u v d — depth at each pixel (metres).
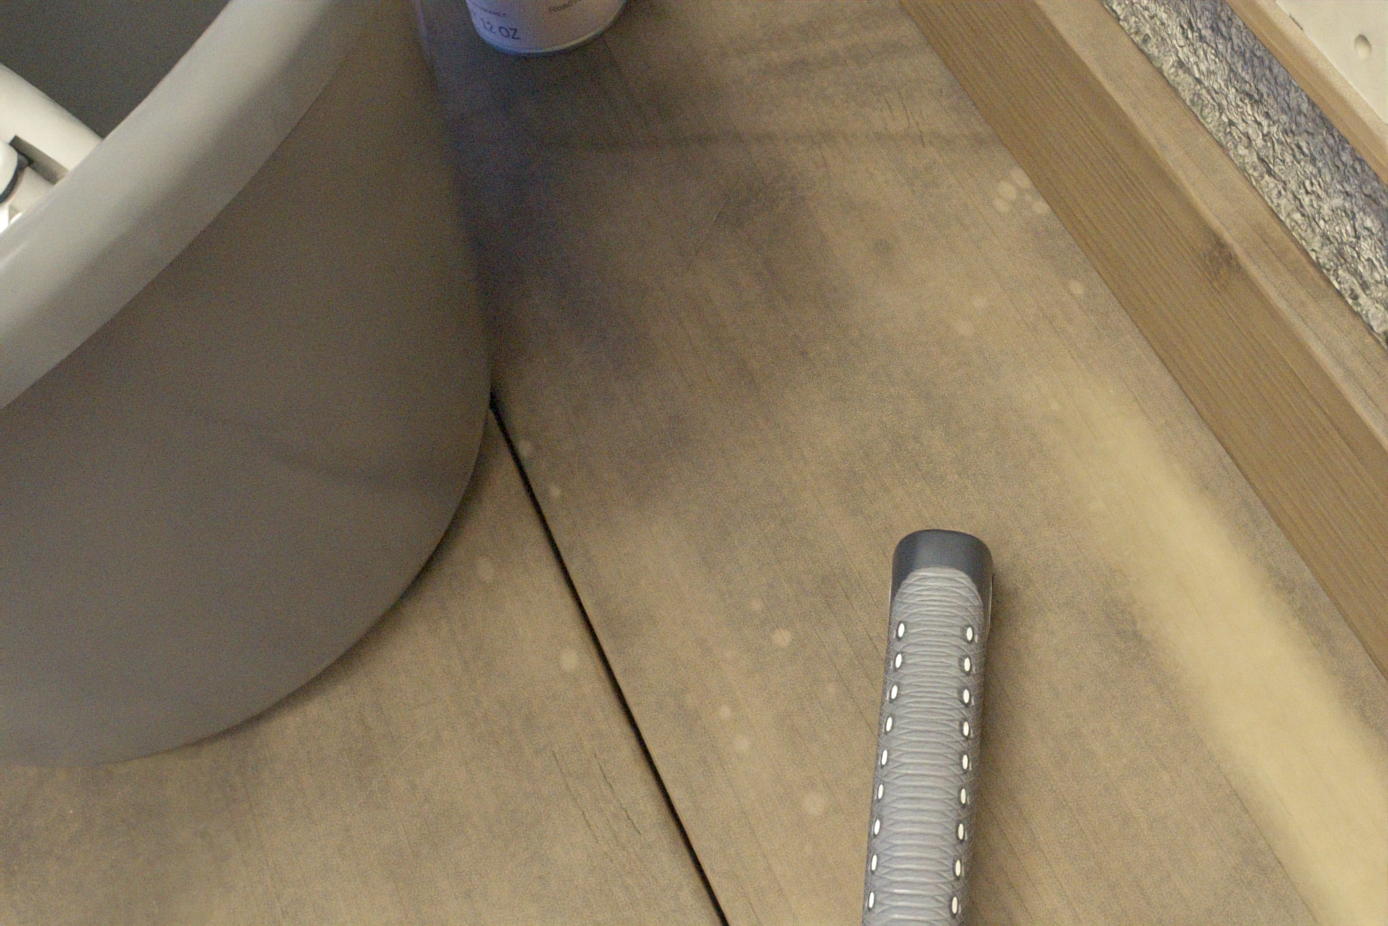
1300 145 0.415
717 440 0.463
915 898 0.338
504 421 0.468
